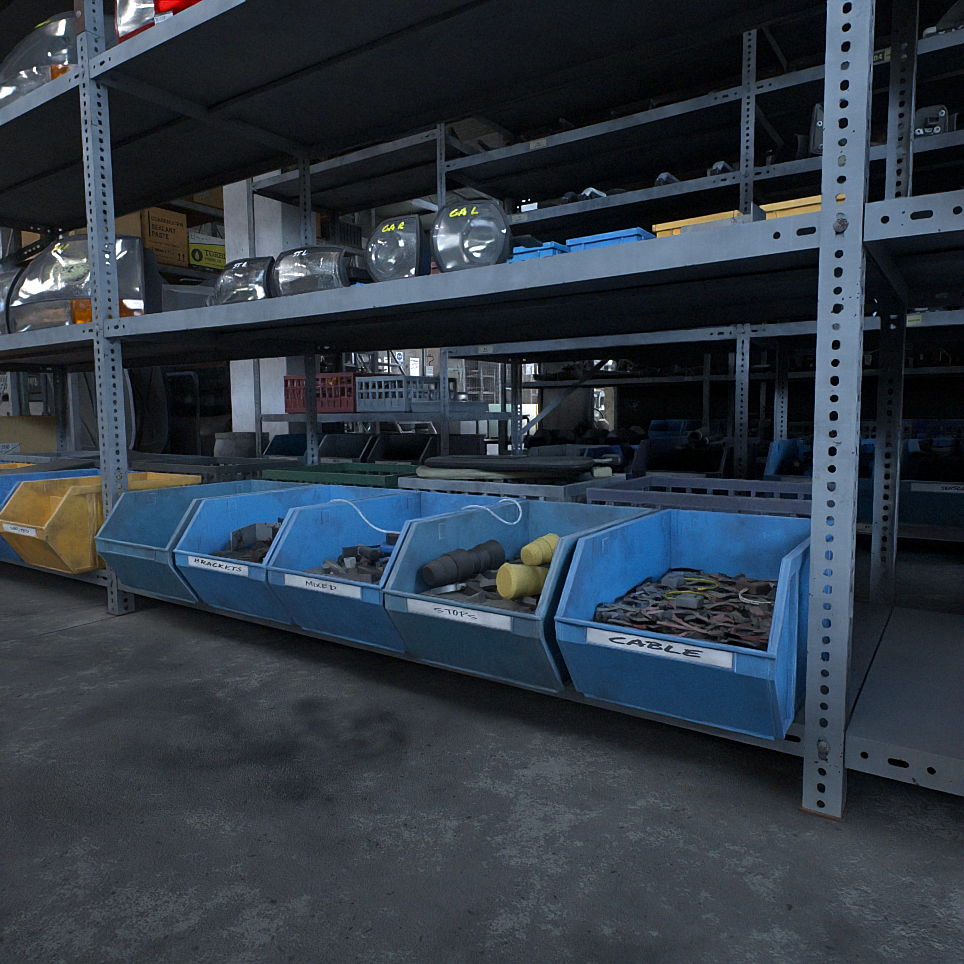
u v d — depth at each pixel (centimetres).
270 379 400.3
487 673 96.7
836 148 74.6
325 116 182.2
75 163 212.3
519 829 78.4
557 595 89.3
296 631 129.3
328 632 115.4
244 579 118.8
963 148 207.8
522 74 159.8
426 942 61.8
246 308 130.2
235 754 96.3
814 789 80.8
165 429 523.1
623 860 72.8
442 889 68.7
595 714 108.0
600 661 83.5
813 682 80.0
